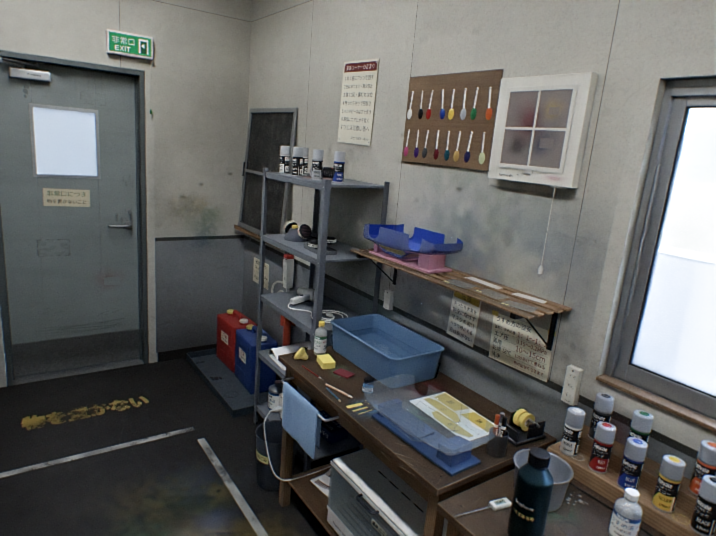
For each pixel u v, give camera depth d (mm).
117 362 3660
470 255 2012
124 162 3376
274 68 3284
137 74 3211
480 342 2000
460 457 1534
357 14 2515
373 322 2452
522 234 1804
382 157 2428
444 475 1490
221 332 3757
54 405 3047
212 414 3096
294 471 2628
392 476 1947
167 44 3265
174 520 2229
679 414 1406
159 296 3622
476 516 1331
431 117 2122
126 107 3306
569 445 1546
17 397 3100
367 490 1856
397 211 2364
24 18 2828
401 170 2321
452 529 1371
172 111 3377
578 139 1562
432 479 1467
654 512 1338
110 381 3389
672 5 1362
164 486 2436
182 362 3757
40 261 3238
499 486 1461
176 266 3639
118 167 3363
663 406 1439
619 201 1514
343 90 2646
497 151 1817
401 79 2279
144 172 3371
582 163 1597
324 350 2251
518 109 1728
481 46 1898
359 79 2525
